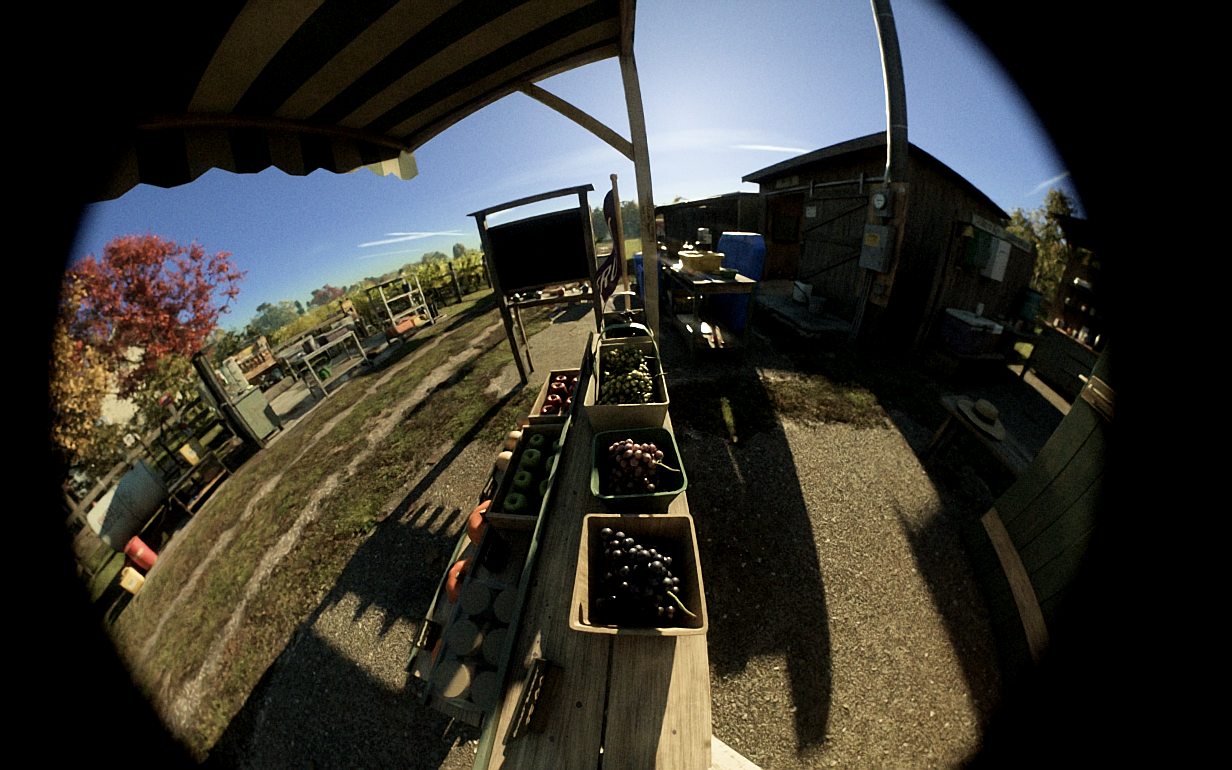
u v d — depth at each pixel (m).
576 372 1.182
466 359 3.683
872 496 0.982
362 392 3.391
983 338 0.996
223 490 1.703
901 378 1.679
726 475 1.392
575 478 0.467
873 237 1.632
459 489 1.613
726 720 0.471
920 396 1.417
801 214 4.796
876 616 0.540
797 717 0.389
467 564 0.660
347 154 0.460
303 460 2.100
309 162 0.366
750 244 2.280
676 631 0.190
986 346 1.063
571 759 0.131
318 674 0.566
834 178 2.458
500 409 2.360
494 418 2.256
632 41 0.429
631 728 0.154
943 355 1.407
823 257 3.256
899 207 1.245
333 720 0.409
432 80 0.377
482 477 1.684
